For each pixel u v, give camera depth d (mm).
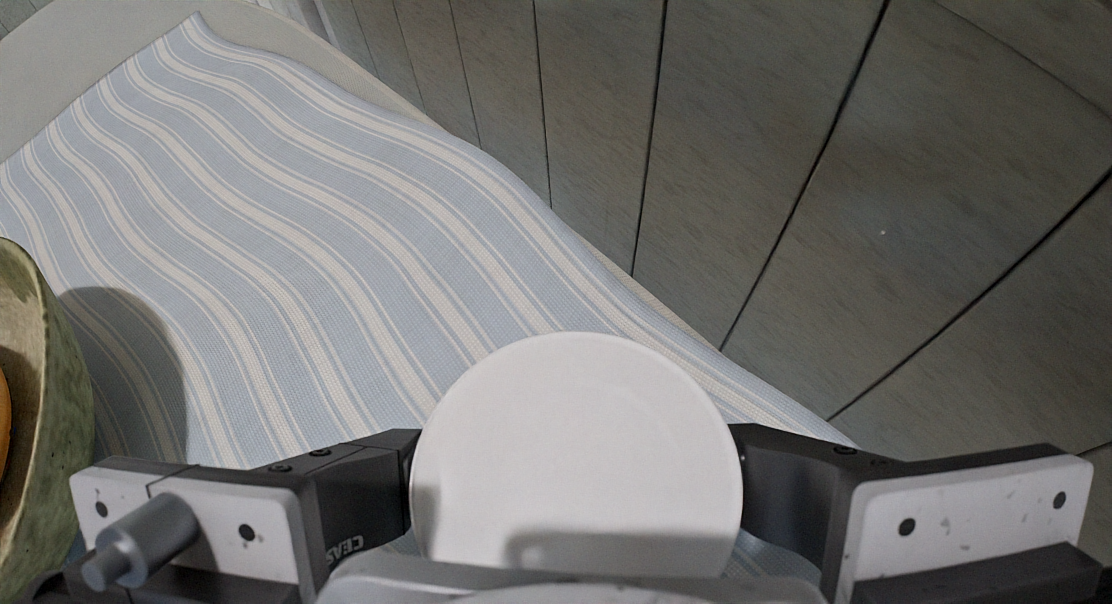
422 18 428
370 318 212
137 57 331
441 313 210
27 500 120
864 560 63
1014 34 122
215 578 70
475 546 115
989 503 61
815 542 103
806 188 248
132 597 65
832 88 198
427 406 194
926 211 197
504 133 461
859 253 244
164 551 63
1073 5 102
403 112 266
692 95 266
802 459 106
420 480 123
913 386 265
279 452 190
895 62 168
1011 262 175
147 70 320
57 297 236
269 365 207
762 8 198
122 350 217
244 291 224
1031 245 163
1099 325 153
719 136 271
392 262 223
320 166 253
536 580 51
